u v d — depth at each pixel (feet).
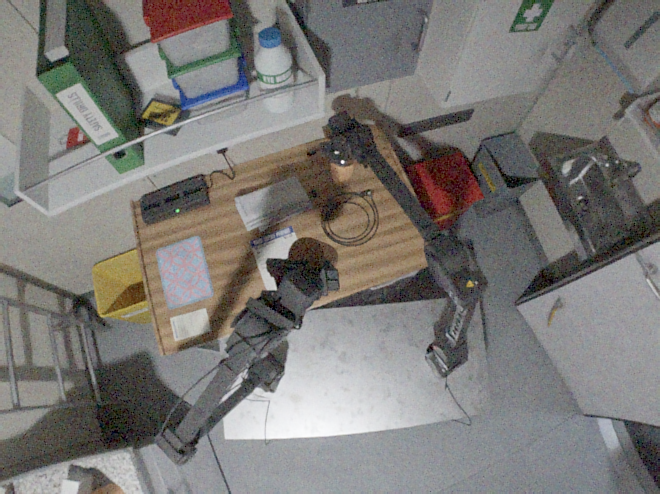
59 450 4.300
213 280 4.120
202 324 3.961
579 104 4.525
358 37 2.831
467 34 2.818
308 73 2.450
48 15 1.630
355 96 4.128
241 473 5.687
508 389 6.133
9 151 2.722
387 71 3.357
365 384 4.023
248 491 5.584
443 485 5.612
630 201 4.088
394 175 3.058
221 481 5.326
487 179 6.308
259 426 3.866
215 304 4.038
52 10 1.643
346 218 4.355
